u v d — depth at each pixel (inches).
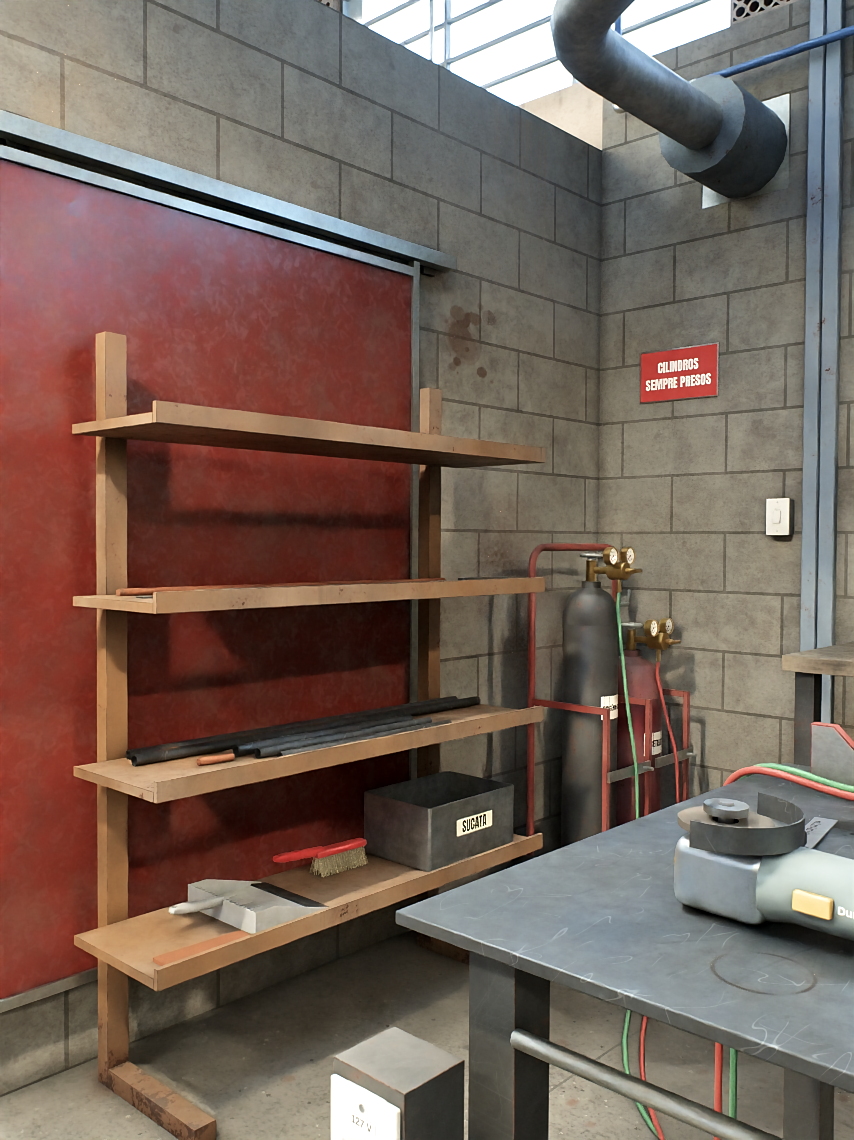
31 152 82.21
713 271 132.39
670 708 137.74
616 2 88.03
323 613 104.77
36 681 82.00
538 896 34.94
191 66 93.23
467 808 100.47
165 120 91.33
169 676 91.24
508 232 128.43
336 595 84.64
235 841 97.09
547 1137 33.89
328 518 104.99
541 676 135.80
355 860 99.45
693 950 30.38
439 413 111.91
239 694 97.05
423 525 111.66
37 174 81.13
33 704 81.86
